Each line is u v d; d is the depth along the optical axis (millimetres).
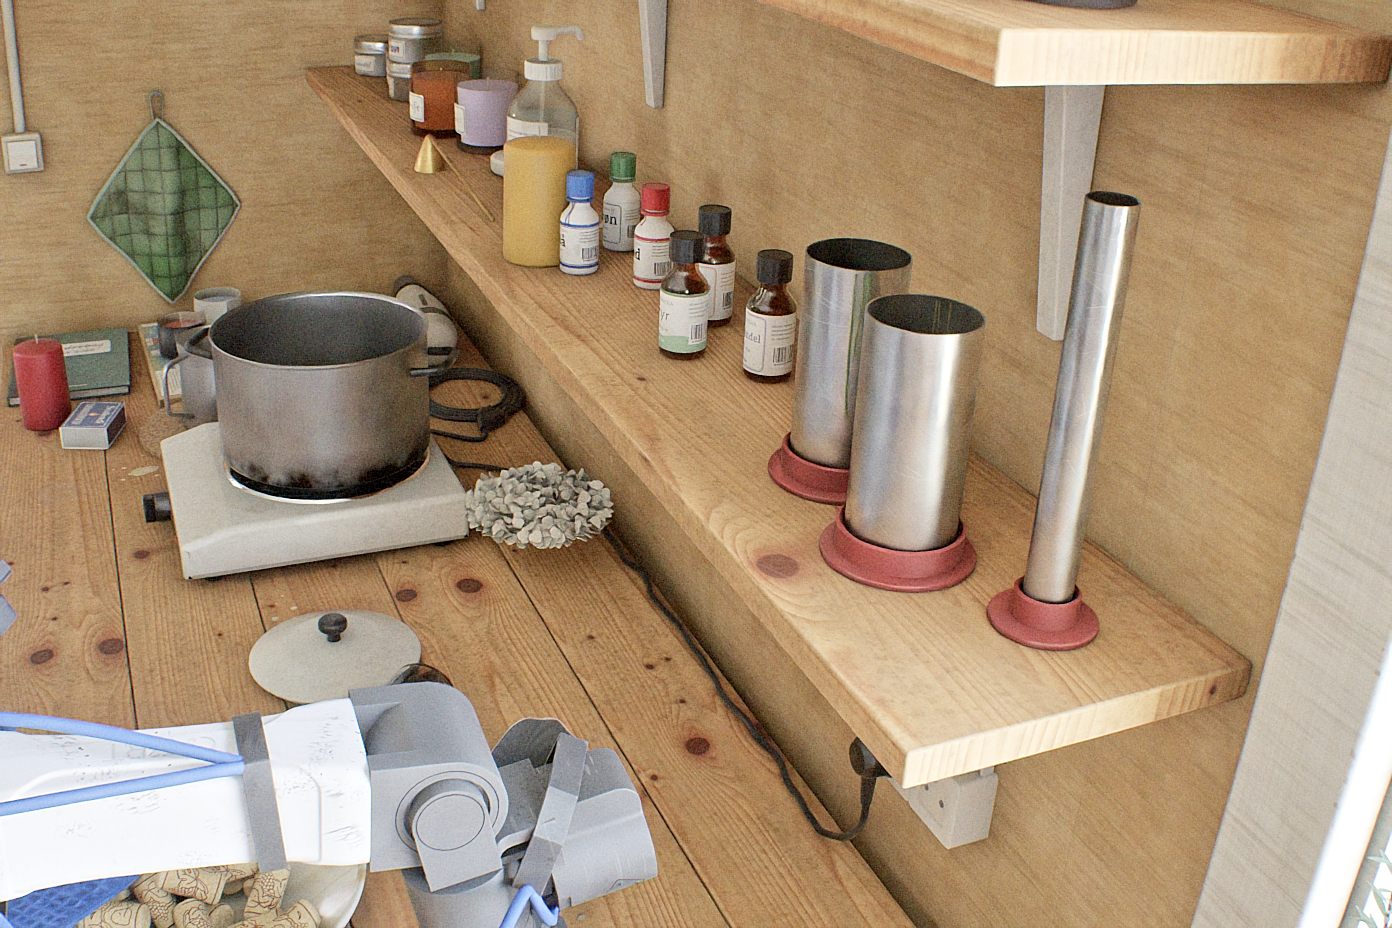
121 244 1930
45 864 594
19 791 581
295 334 1539
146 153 1888
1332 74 551
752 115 1123
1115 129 730
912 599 727
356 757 633
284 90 1939
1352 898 640
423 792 640
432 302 1912
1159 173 704
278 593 1365
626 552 1472
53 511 1486
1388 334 547
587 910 1004
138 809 602
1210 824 728
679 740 1190
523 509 1345
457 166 1460
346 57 1955
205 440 1520
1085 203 621
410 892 692
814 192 1045
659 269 1128
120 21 1815
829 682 672
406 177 1414
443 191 1372
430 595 1377
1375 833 623
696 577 1362
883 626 702
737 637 1288
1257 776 648
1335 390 578
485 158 1495
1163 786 761
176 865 621
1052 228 763
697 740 1191
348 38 1945
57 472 1568
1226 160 660
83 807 592
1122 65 508
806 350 805
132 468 1586
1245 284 660
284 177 1989
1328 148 601
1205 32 518
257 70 1913
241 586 1373
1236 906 670
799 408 822
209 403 1635
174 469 1478
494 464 1640
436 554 1449
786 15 1048
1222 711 711
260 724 639
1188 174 685
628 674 1274
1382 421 556
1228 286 671
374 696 677
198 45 1868
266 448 1381
